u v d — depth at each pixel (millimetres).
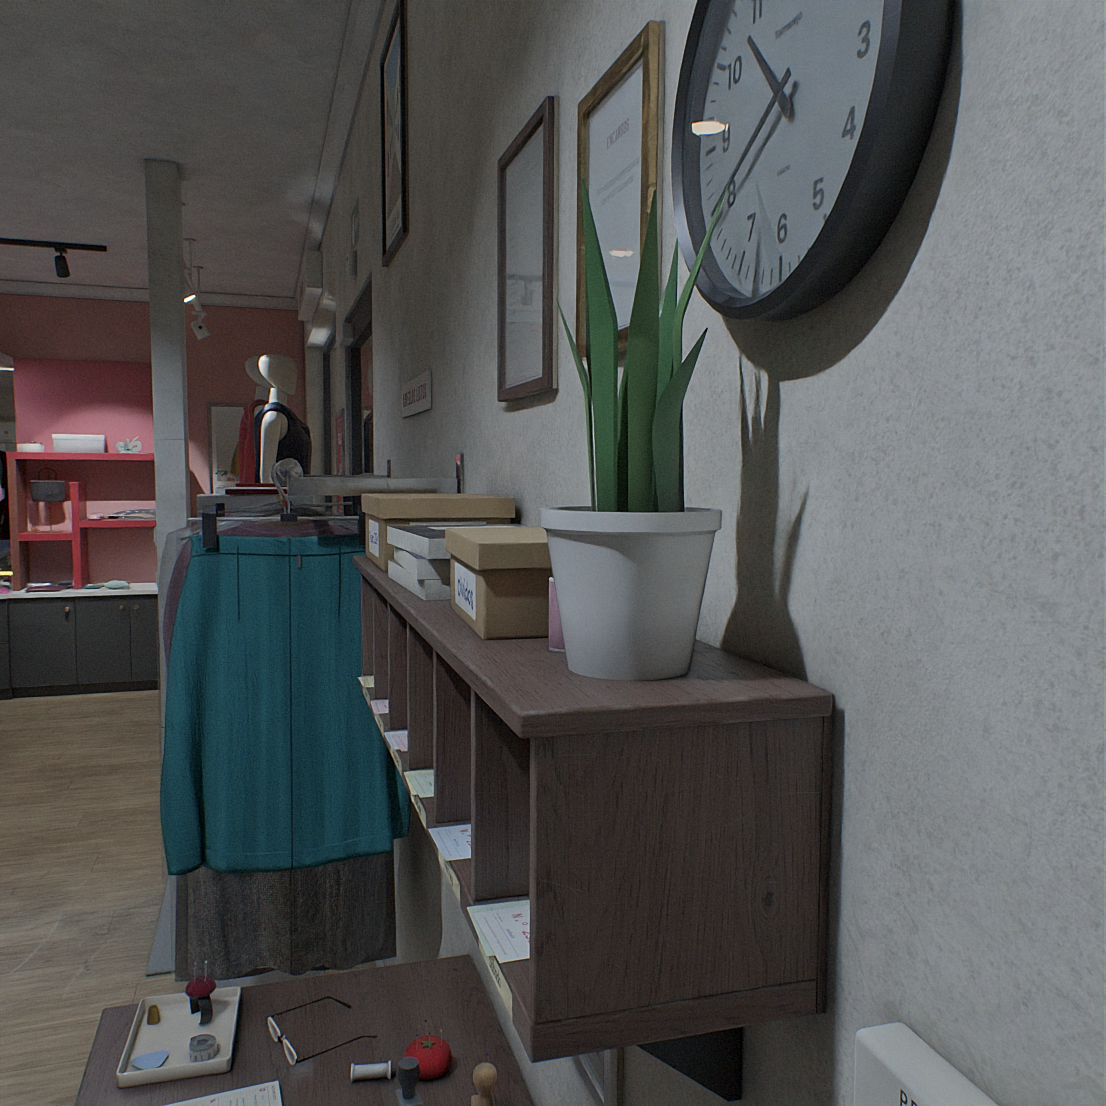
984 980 492
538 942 567
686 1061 728
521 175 1287
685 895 593
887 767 563
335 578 1776
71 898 3668
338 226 4229
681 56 817
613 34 969
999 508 474
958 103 498
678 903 592
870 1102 530
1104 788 419
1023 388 458
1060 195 437
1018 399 462
